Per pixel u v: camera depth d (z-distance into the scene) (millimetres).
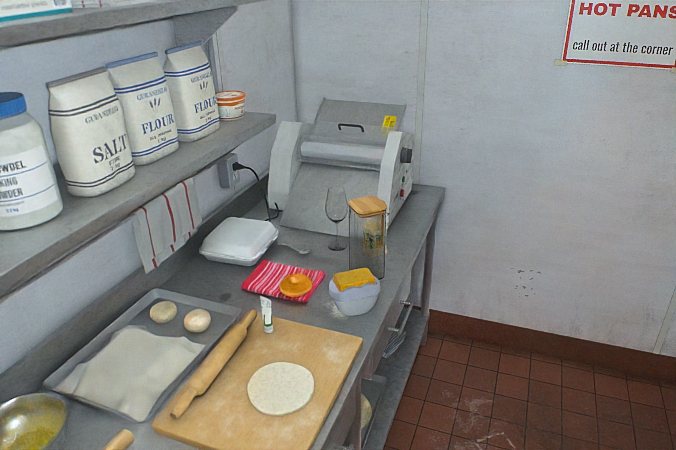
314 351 1336
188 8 1212
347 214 1959
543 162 2181
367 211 1532
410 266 1770
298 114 2508
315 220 1979
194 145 1439
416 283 2697
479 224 2418
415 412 2301
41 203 1003
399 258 1785
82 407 1204
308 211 2006
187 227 1688
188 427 1121
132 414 1170
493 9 1989
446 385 2443
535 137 2148
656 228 2127
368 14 2173
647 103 1935
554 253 2344
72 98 1050
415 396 2386
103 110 1109
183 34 1567
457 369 2537
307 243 1893
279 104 2316
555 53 1978
